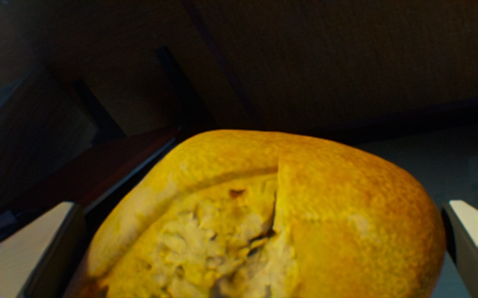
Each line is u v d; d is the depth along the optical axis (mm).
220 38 1065
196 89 1204
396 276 84
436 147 1008
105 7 1077
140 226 91
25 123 1189
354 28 954
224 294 85
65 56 1234
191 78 1180
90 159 1123
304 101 1141
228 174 90
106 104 1338
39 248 90
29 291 79
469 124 1004
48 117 1266
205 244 86
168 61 1123
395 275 84
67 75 1289
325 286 84
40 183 1075
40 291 82
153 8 1047
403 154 1045
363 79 1045
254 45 1056
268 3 965
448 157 969
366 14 922
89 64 1234
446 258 798
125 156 1013
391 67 1000
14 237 93
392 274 84
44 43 1217
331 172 88
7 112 1140
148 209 91
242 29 1032
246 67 1109
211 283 84
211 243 86
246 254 86
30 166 1182
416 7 877
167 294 86
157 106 1289
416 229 87
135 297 89
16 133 1157
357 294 83
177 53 1131
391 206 86
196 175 90
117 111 1348
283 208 88
